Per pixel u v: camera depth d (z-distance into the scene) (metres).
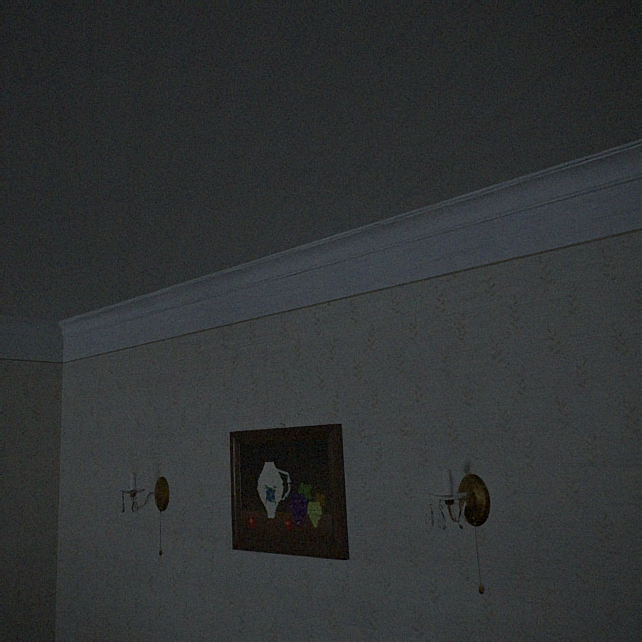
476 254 1.927
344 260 2.256
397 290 2.098
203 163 1.599
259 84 1.262
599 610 1.591
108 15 1.041
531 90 1.336
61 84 1.227
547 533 1.695
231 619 2.413
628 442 1.593
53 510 3.291
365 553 2.059
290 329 2.391
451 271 1.975
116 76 1.211
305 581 2.204
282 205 1.907
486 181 1.805
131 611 2.816
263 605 2.317
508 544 1.759
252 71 1.217
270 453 2.355
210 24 1.076
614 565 1.581
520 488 1.756
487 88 1.319
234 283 2.601
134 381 3.007
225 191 1.781
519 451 1.770
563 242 1.758
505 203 1.864
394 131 1.483
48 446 3.326
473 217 1.931
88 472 3.172
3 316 3.180
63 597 3.187
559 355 1.729
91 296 2.890
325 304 2.293
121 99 1.290
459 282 1.953
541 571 1.693
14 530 3.126
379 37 1.134
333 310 2.266
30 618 3.117
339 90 1.298
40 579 3.184
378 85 1.287
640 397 1.587
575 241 1.737
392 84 1.286
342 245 2.234
